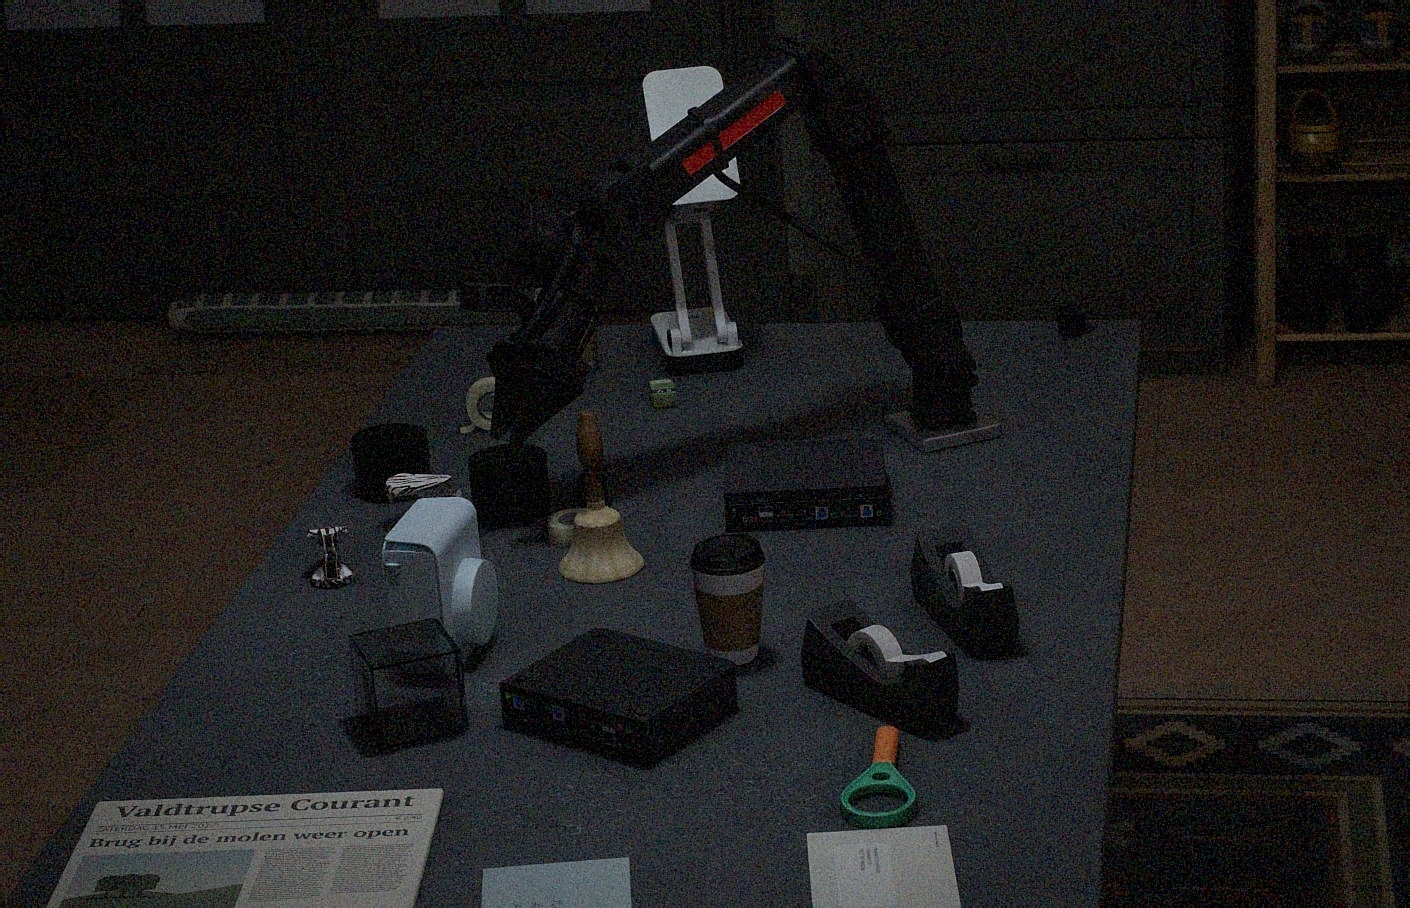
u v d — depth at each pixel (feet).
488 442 10.425
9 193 20.334
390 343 19.686
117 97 19.977
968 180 17.759
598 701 8.078
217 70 19.748
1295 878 12.214
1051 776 7.768
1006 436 10.127
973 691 8.277
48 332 20.433
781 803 7.731
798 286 19.146
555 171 19.607
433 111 19.606
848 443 9.779
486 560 8.690
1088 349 10.909
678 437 10.340
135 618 15.644
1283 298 18.049
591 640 8.460
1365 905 11.972
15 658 15.264
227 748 8.266
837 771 7.879
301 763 8.146
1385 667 14.052
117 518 17.027
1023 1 17.312
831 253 18.052
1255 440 16.937
